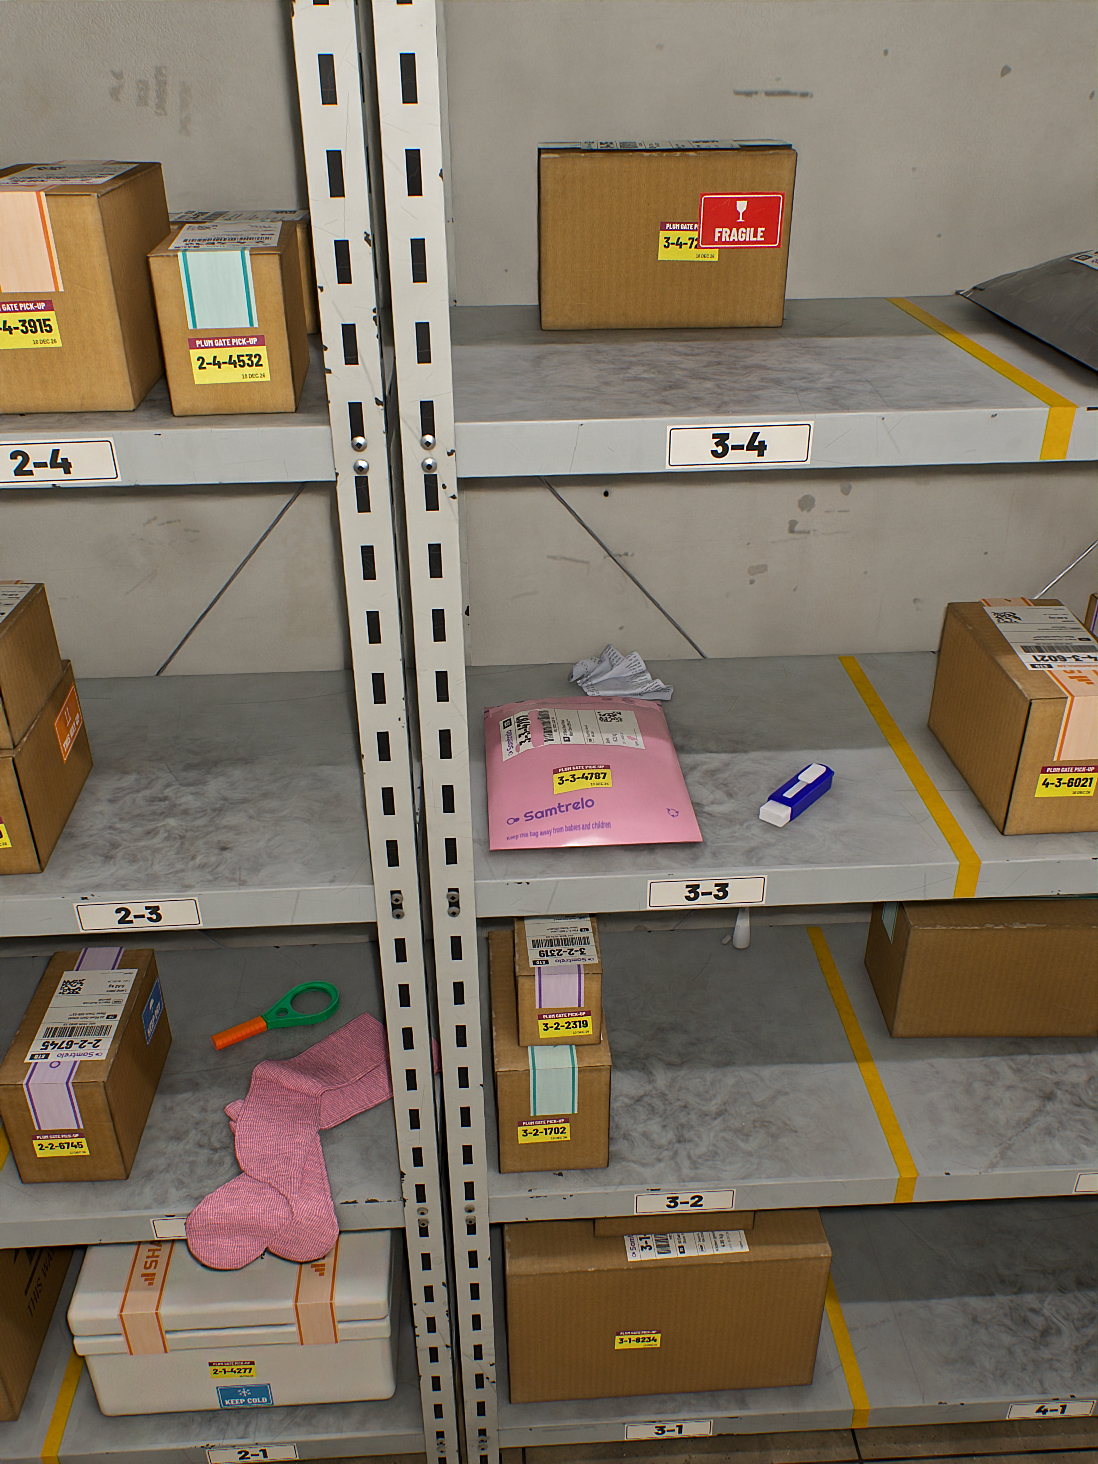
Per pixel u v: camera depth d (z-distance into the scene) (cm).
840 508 130.4
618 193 101.5
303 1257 121.2
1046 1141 125.7
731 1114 129.1
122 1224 119.6
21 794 99.1
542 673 133.9
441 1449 139.7
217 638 134.2
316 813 110.5
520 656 137.1
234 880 101.9
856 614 136.7
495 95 109.6
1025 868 103.7
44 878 102.5
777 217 102.5
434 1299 127.2
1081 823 106.1
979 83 111.2
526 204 114.2
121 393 84.9
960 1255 158.0
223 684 132.4
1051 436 85.2
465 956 105.0
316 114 72.9
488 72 108.7
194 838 107.3
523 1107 118.2
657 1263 131.1
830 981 146.7
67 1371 145.7
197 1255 120.4
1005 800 105.2
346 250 76.7
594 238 103.3
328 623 134.0
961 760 114.5
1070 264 103.1
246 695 130.2
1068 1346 147.2
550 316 106.3
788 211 102.4
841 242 117.2
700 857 104.1
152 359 91.1
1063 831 106.4
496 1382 143.9
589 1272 130.8
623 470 84.9
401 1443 139.6
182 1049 138.1
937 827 107.6
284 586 131.6
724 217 102.4
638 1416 140.2
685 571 133.1
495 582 132.6
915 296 118.4
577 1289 132.1
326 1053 136.7
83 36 105.9
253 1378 138.2
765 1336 138.0
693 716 125.2
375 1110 130.1
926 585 135.4
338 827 108.5
